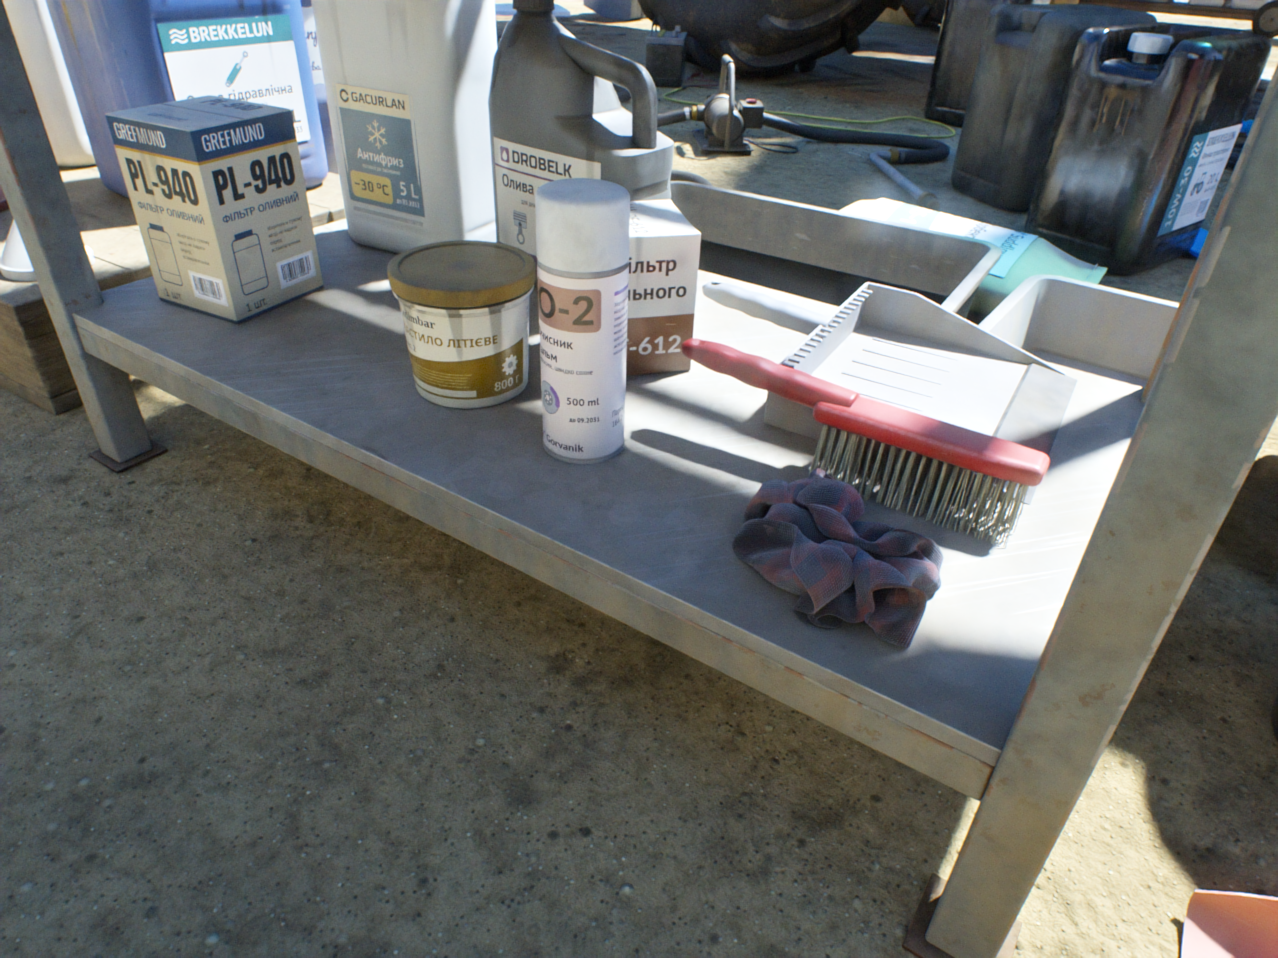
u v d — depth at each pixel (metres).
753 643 0.515
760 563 0.541
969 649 0.508
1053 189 1.599
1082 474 0.672
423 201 0.955
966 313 1.282
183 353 0.794
